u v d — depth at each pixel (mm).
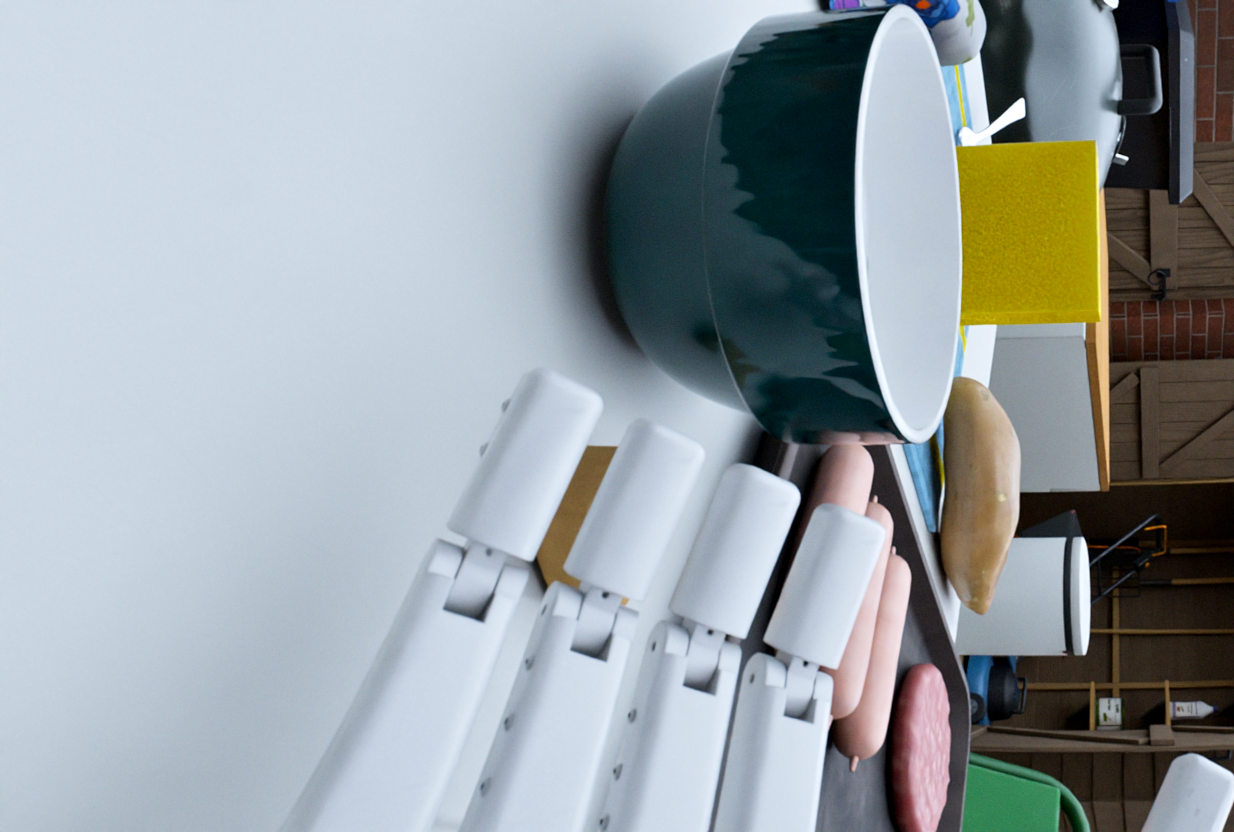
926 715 474
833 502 347
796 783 146
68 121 105
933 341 296
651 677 140
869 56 204
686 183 202
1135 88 2635
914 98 289
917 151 301
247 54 125
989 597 630
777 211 193
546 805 116
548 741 121
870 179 306
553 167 204
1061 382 1873
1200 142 3711
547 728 121
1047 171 515
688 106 210
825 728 156
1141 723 4298
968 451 568
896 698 469
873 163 304
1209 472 4315
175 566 114
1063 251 500
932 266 307
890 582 416
